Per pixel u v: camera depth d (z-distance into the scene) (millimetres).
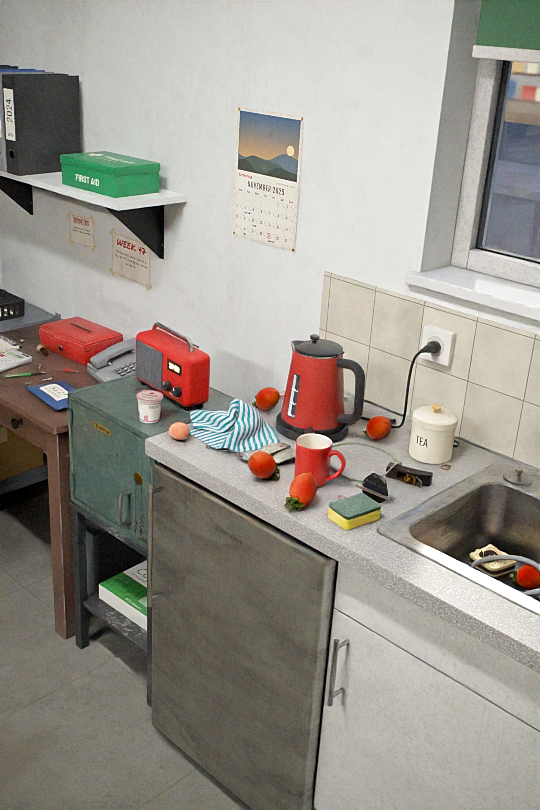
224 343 2807
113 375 2824
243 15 2417
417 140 2137
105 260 3138
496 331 2106
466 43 2062
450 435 2099
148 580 2218
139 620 2648
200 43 2555
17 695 2613
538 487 2034
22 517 3504
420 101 2104
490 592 1652
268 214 2532
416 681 1776
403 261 2253
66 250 3291
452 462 2130
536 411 2085
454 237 2278
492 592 1653
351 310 2400
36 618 2941
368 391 2429
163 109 2733
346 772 2000
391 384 2367
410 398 2335
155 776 2368
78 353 2956
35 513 3537
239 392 2815
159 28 2657
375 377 2400
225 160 2602
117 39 2801
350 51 2206
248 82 2465
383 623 1800
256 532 1946
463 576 1692
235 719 2183
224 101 2546
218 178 2641
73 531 2656
